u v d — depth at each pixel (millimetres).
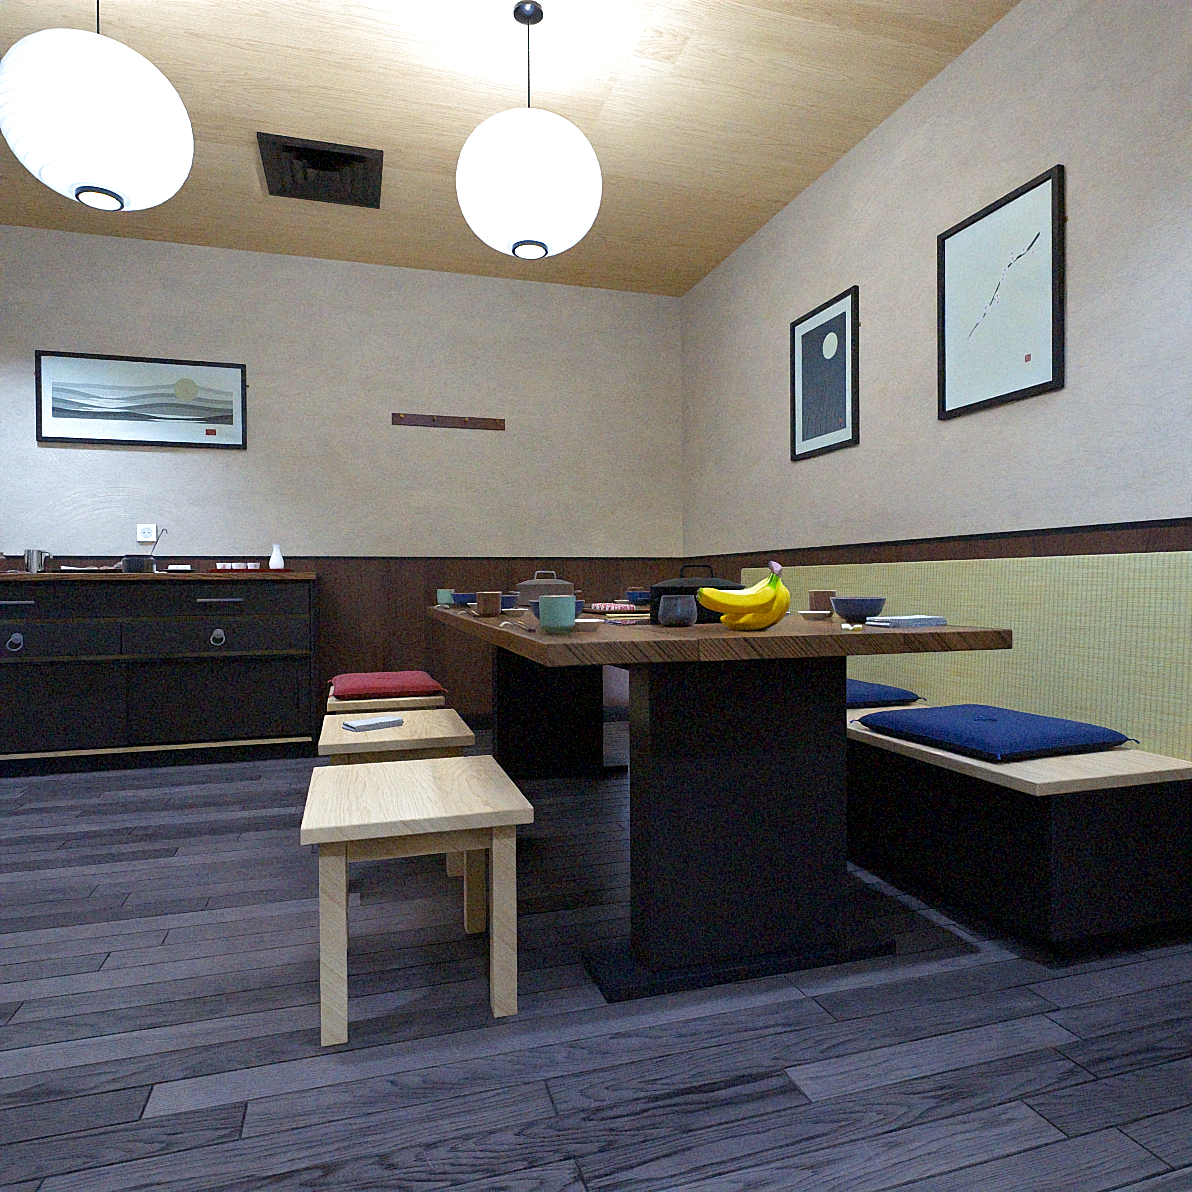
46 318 3648
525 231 2192
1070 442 2109
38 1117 1174
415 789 1552
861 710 2459
